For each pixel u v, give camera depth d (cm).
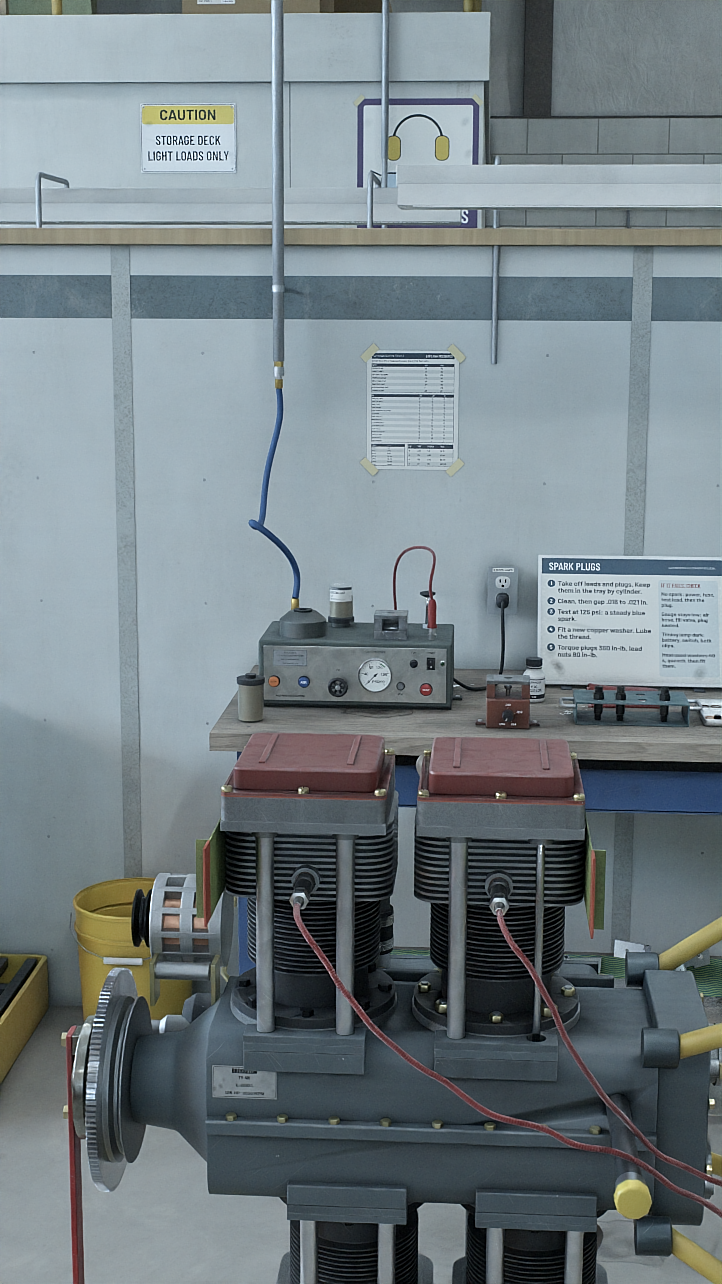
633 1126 190.1
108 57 645.8
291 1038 199.4
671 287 401.2
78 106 651.8
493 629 419.0
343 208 437.6
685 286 400.9
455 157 645.5
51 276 410.7
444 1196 203.0
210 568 421.1
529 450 410.5
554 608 405.2
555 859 196.9
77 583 424.1
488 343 406.5
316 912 200.7
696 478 408.9
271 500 417.0
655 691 374.3
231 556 420.2
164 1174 358.5
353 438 412.9
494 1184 202.0
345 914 197.2
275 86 392.1
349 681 376.5
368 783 194.2
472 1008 203.6
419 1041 201.4
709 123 999.3
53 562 423.6
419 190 367.4
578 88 1015.1
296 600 392.7
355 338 408.5
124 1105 207.1
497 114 1021.0
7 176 658.4
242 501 417.5
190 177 653.7
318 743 205.8
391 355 408.5
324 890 199.7
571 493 411.6
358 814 193.5
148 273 409.0
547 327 404.9
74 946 441.7
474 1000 203.3
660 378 405.2
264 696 378.5
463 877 195.6
